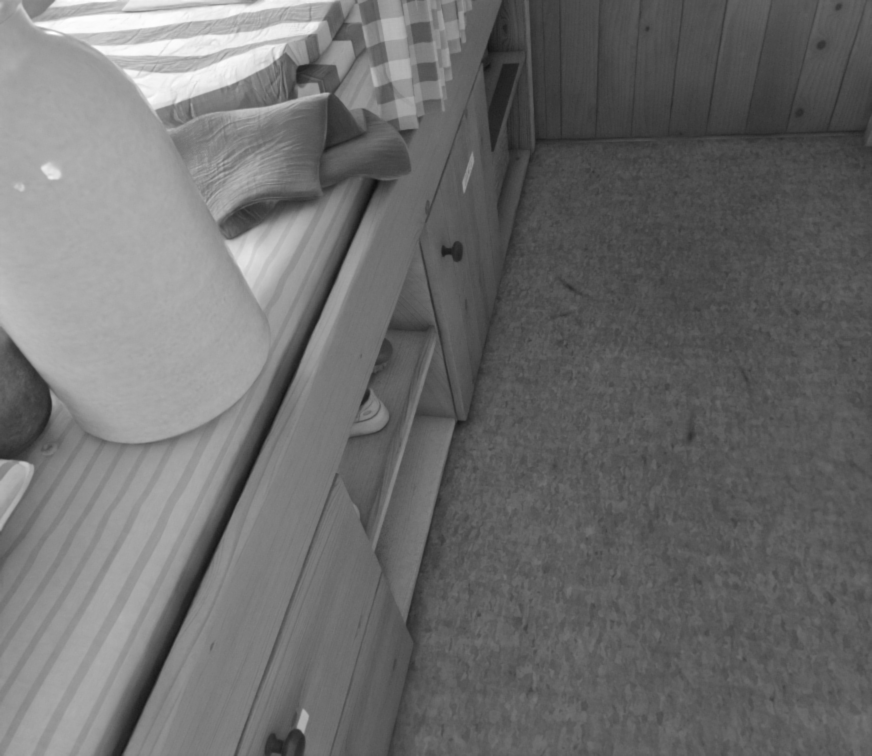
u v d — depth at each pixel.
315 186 0.877
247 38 1.051
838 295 1.582
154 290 0.579
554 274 1.756
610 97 1.969
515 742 1.122
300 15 1.069
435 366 1.365
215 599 0.614
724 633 1.177
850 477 1.315
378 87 0.953
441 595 1.283
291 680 0.759
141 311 0.581
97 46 1.093
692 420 1.435
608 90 1.956
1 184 0.491
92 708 0.559
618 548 1.290
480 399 1.547
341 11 1.088
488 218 1.547
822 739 1.071
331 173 0.894
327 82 1.023
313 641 0.806
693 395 1.473
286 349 0.801
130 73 1.003
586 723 1.124
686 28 1.803
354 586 0.916
